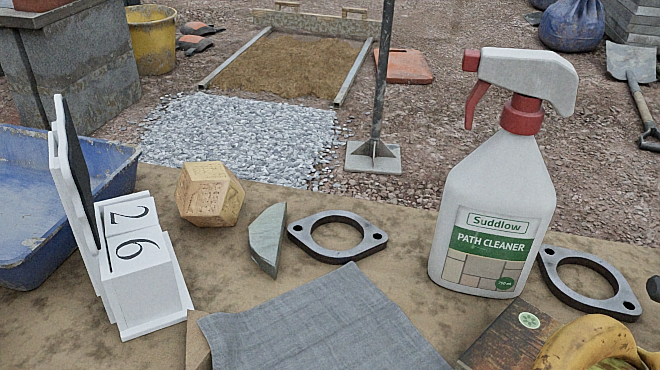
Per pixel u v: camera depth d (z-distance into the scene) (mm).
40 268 466
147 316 436
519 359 384
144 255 420
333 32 2803
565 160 1738
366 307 472
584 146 1817
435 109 2058
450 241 460
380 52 1455
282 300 475
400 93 2186
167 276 421
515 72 369
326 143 1762
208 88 2152
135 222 457
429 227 581
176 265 502
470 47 2768
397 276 510
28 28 1437
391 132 1859
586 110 2097
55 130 388
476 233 442
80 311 455
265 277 502
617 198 1546
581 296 479
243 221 577
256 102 2013
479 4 3666
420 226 582
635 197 1556
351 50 2569
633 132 1943
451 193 437
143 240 436
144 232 445
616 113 2087
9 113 1883
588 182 1621
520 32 3063
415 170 1639
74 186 328
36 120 1686
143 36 2110
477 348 390
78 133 1701
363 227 557
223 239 549
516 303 437
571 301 479
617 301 474
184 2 3382
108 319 449
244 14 3163
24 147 638
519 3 3750
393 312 463
